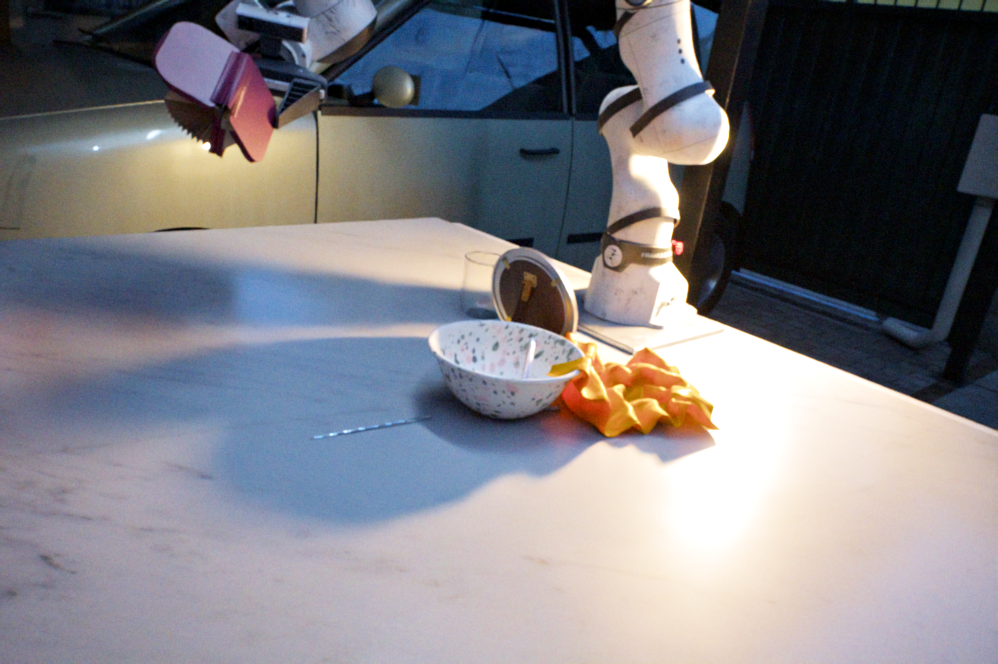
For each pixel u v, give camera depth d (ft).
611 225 4.512
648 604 2.281
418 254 5.490
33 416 2.792
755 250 16.457
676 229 5.976
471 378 3.062
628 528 2.637
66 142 5.971
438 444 2.999
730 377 4.079
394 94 6.971
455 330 3.485
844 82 14.707
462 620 2.114
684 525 2.701
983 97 13.115
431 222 6.462
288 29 3.359
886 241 14.536
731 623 2.252
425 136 7.994
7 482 2.412
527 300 3.858
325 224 5.925
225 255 4.865
